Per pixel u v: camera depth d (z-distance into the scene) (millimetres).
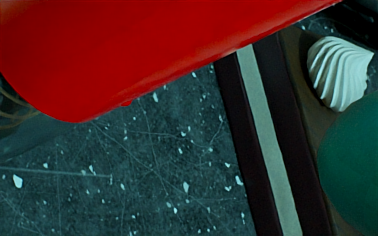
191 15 183
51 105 211
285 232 404
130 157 360
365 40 608
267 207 411
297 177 403
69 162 331
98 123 352
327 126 417
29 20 198
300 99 405
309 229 397
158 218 361
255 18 183
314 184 397
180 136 393
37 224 307
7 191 301
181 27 186
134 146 365
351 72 412
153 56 194
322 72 411
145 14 185
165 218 364
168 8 182
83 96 207
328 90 412
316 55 416
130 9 185
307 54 428
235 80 427
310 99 413
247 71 424
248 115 421
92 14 189
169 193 372
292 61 412
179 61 196
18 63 203
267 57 418
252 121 420
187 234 372
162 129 384
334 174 119
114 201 343
